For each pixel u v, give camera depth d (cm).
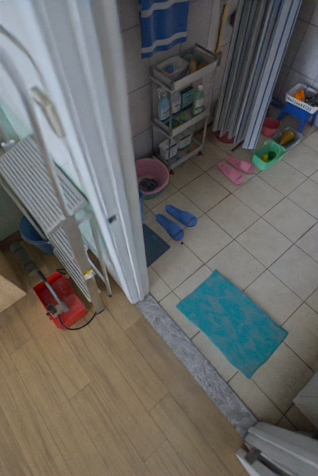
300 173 222.7
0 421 143.4
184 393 148.3
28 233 180.9
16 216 176.9
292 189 214.9
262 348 158.0
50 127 62.8
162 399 147.1
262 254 187.9
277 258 186.4
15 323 167.8
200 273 181.9
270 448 108.6
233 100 197.2
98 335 163.6
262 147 223.8
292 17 138.3
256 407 144.6
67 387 150.5
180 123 194.6
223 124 210.5
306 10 204.0
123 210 85.0
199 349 159.0
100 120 55.6
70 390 149.8
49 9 38.2
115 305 172.3
